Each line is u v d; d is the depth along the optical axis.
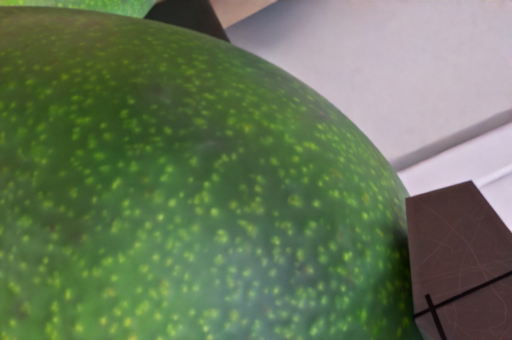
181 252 0.142
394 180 0.167
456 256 0.150
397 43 0.781
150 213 0.142
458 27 0.766
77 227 0.141
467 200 0.155
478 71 0.763
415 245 0.153
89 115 0.146
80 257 0.140
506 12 0.754
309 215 0.150
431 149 0.778
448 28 0.768
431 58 0.774
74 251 0.140
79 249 0.140
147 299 0.141
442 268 0.149
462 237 0.151
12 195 0.143
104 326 0.141
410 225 0.155
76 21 0.162
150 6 0.544
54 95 0.148
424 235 0.153
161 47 0.157
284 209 0.148
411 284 0.160
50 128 0.145
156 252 0.141
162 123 0.146
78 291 0.140
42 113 0.146
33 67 0.151
